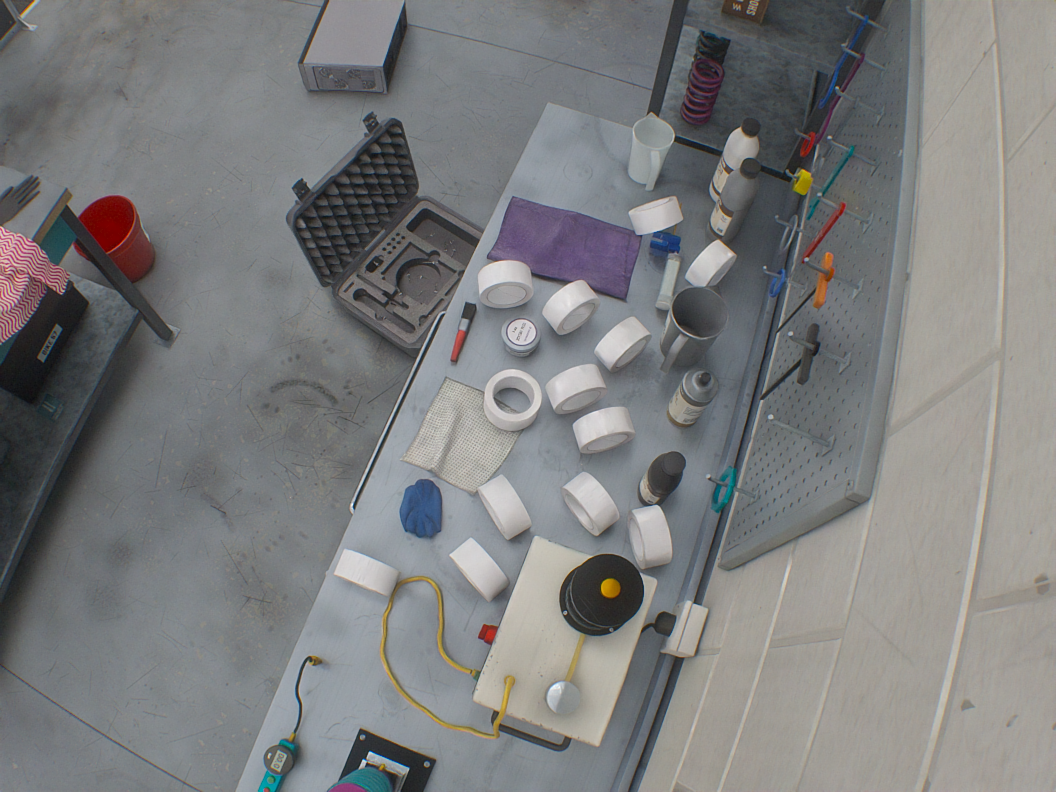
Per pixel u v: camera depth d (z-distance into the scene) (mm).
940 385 580
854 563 636
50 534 2181
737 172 1400
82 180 2725
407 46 2989
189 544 2191
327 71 2834
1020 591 368
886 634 517
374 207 2393
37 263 1633
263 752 1173
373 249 2438
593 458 1389
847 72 1338
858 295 845
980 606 406
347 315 2497
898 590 527
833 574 677
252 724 1993
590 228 1576
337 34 2798
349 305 2362
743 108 1754
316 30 2858
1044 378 412
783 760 605
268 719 1196
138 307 2208
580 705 1051
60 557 2154
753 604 903
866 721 487
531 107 2860
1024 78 541
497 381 1385
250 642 2086
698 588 1259
